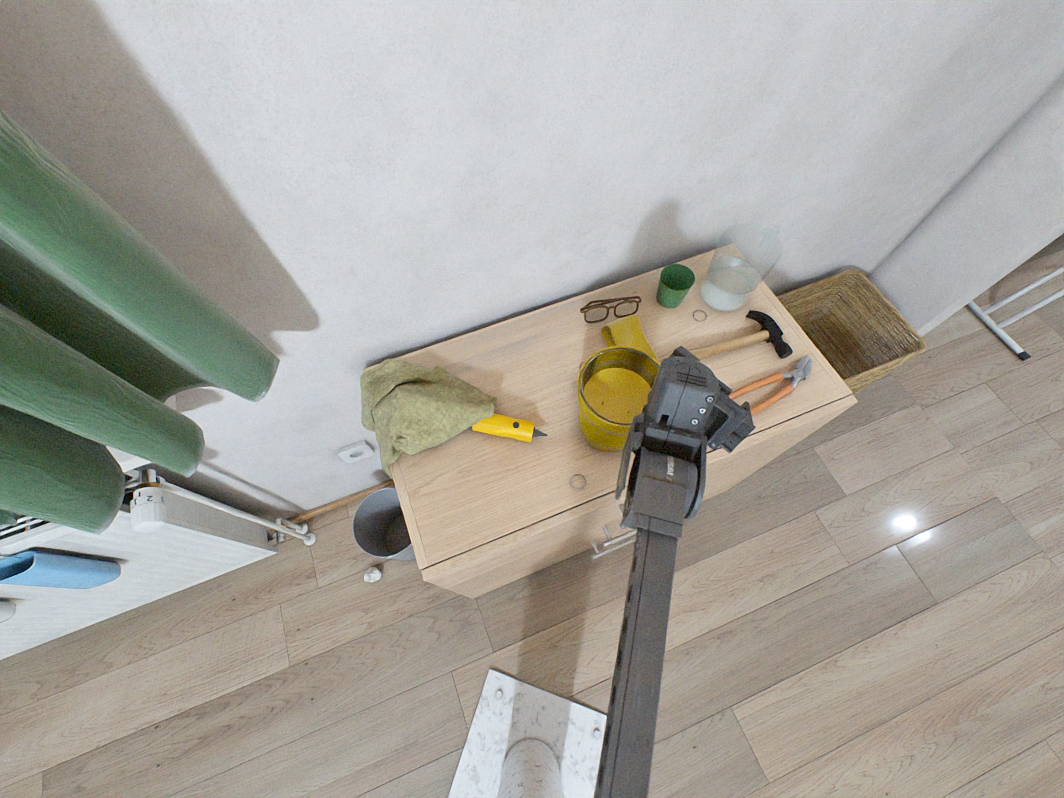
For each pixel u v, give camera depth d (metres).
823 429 1.661
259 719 1.327
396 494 1.398
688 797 1.228
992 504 1.533
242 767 1.280
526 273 0.922
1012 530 1.496
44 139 0.465
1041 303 1.714
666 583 0.398
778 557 1.479
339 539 1.538
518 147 0.674
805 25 0.679
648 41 0.612
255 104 0.507
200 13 0.429
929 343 1.802
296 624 1.431
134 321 0.449
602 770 0.353
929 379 1.735
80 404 0.460
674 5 0.584
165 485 0.927
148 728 1.325
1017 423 1.652
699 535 1.515
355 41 0.492
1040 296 1.883
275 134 0.539
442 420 0.835
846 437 1.646
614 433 0.736
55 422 0.446
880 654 1.357
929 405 1.691
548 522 0.814
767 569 1.465
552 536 0.903
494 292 0.936
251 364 0.616
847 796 1.220
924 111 0.957
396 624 1.424
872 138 0.969
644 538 0.417
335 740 1.301
